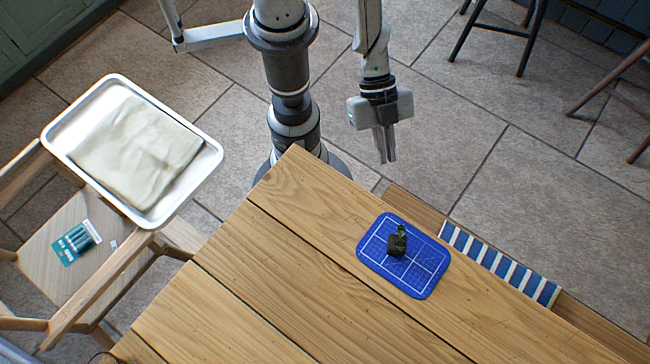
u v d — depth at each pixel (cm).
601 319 114.4
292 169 101.4
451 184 181.3
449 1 225.2
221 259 92.7
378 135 78.2
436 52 211.0
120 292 109.8
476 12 183.3
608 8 193.9
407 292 88.8
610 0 190.8
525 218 174.4
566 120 193.4
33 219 178.7
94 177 102.6
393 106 73.1
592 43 211.9
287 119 120.7
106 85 114.8
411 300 88.3
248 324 87.0
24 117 200.3
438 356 83.7
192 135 106.1
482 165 185.1
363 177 183.5
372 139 191.2
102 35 220.5
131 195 99.3
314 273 91.1
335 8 224.6
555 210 175.6
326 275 90.9
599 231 171.4
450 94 200.4
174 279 91.1
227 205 179.5
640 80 202.0
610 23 190.8
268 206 97.6
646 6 183.0
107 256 113.8
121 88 114.4
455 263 91.3
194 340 85.9
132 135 106.7
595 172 182.6
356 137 191.8
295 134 124.4
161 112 108.6
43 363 154.8
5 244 174.3
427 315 87.0
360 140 191.1
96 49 216.7
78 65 212.6
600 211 174.9
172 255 118.9
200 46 97.6
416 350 84.3
